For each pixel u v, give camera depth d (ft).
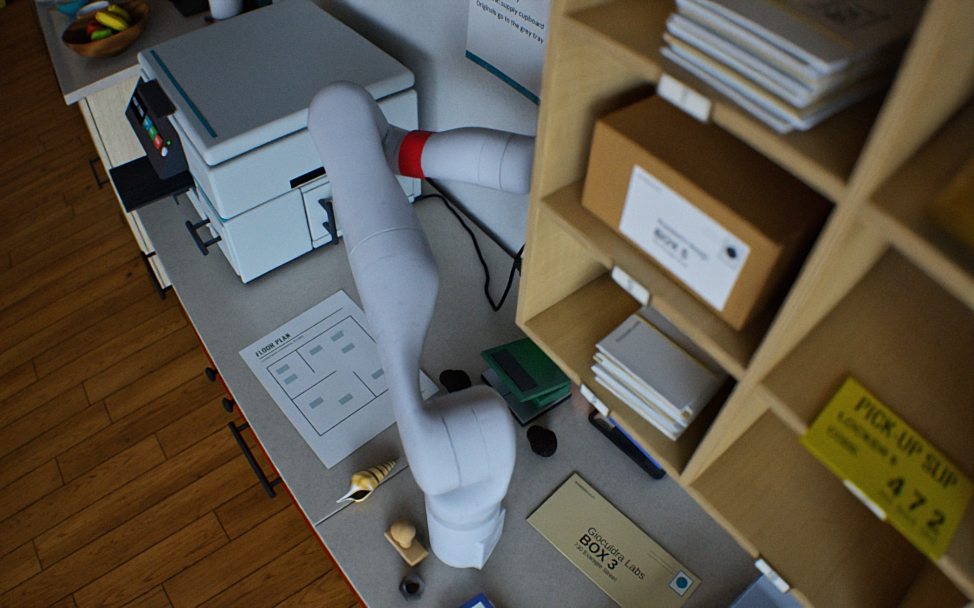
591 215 1.707
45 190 8.192
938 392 1.371
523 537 2.794
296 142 3.263
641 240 1.593
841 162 1.026
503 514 2.570
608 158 1.550
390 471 2.974
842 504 1.748
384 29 3.996
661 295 1.530
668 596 2.620
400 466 2.994
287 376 3.285
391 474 2.964
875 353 1.443
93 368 6.267
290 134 3.249
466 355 3.438
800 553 1.648
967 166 0.999
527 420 3.149
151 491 5.435
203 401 6.119
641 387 1.844
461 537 2.383
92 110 4.816
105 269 7.215
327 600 4.954
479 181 2.381
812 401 1.345
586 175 1.651
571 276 2.167
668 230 1.497
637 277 1.565
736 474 1.813
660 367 1.839
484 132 2.340
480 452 1.932
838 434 1.280
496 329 3.564
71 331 6.567
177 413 6.004
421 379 3.315
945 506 1.161
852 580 1.588
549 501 2.905
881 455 1.246
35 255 7.324
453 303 3.671
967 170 0.984
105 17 4.755
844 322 1.505
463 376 3.206
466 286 3.761
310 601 4.935
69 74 4.768
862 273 1.554
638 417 1.932
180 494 5.450
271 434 3.059
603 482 2.989
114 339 6.539
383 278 2.131
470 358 3.427
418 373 2.069
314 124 2.420
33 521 5.067
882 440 1.271
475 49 3.299
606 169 1.575
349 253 2.258
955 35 0.772
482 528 2.363
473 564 2.662
